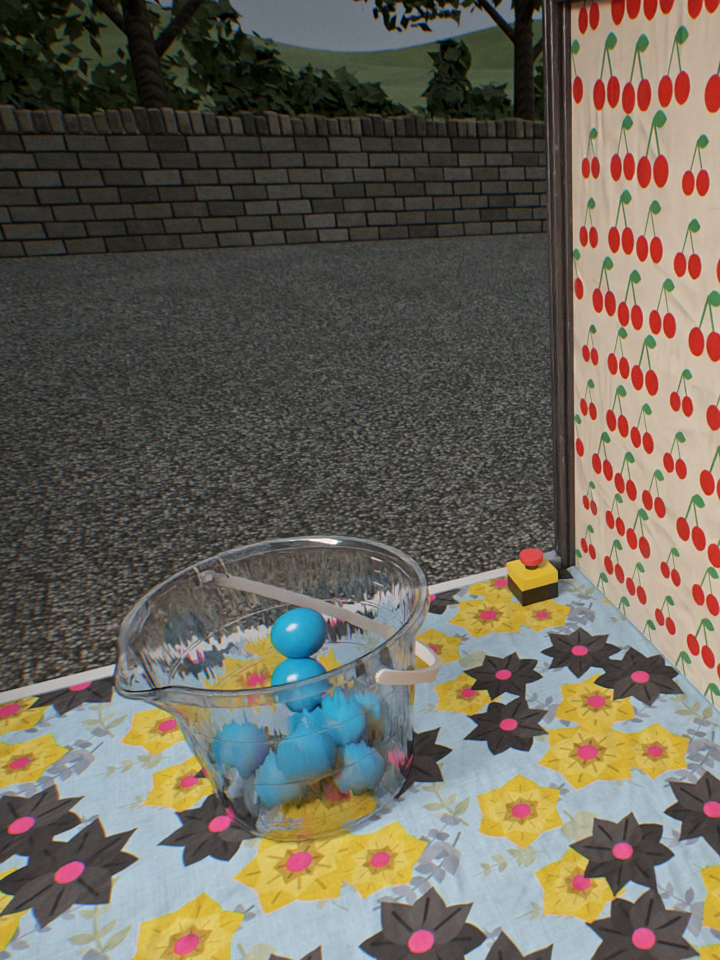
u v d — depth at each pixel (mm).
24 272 7508
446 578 2802
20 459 3635
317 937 786
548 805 942
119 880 838
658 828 916
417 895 830
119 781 960
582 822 921
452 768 991
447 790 959
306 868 857
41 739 1019
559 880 851
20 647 2394
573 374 1256
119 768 978
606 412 1189
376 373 4933
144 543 2973
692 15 809
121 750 1005
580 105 1046
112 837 887
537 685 1138
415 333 5827
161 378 4743
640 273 1013
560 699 1112
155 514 3183
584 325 1186
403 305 6640
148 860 861
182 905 814
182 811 921
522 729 1057
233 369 4936
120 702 1085
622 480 1195
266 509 3245
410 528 3128
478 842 892
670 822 924
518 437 4025
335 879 845
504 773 986
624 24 917
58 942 775
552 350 1240
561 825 916
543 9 1015
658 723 1073
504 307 6663
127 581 2736
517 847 888
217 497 3333
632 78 928
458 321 6187
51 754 997
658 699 1117
